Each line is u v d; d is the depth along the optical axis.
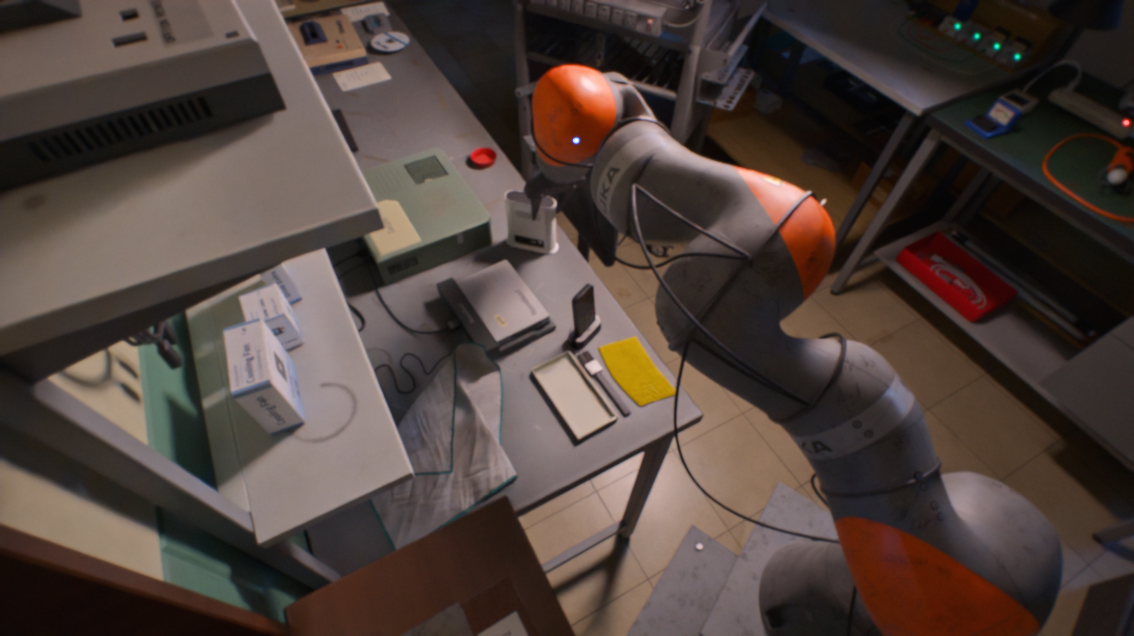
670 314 0.594
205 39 0.340
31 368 0.323
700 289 0.574
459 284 1.116
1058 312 1.956
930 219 2.494
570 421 0.978
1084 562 1.624
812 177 2.372
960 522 0.556
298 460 0.614
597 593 1.553
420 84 1.618
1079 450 1.836
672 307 0.591
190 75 0.338
